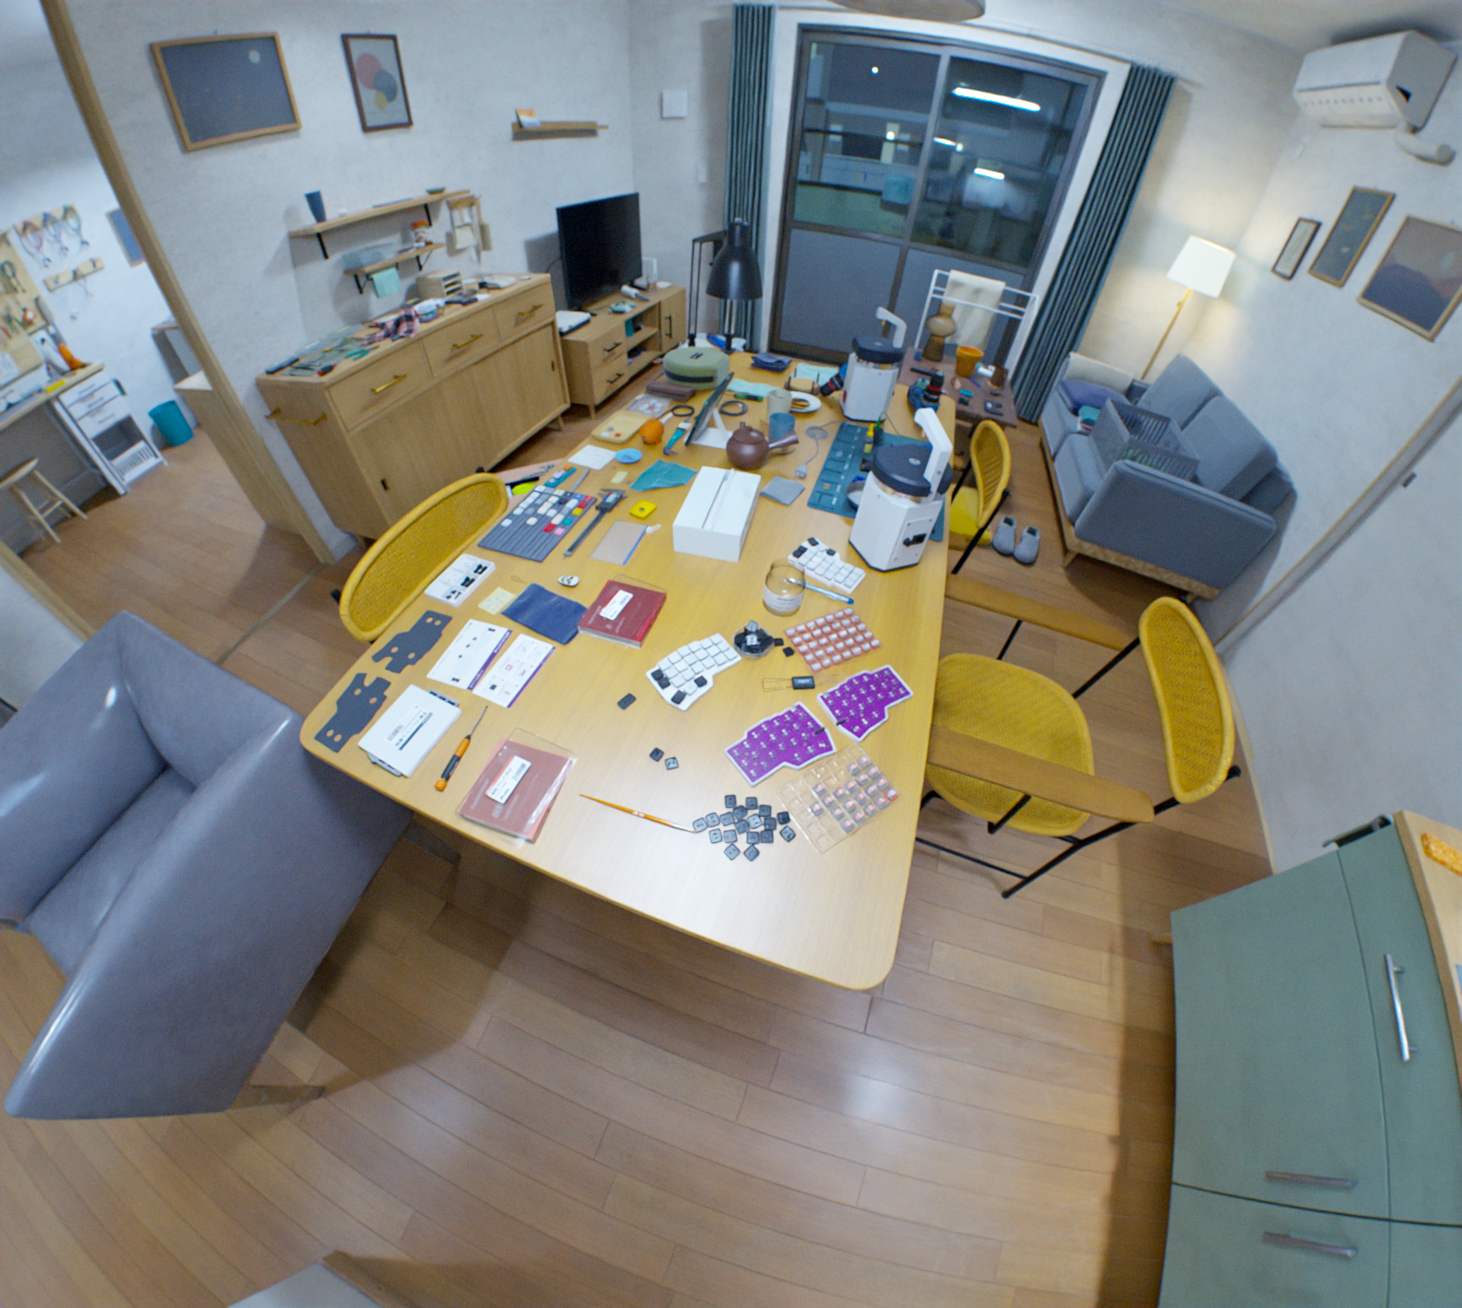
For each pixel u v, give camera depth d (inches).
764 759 26.55
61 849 25.84
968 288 97.23
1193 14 50.52
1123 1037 40.05
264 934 26.59
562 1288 27.70
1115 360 106.37
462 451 77.08
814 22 74.91
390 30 44.92
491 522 41.98
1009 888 49.69
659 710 28.40
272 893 26.85
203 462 97.86
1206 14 49.45
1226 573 69.17
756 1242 30.78
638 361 118.73
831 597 34.58
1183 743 30.33
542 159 82.29
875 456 32.15
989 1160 34.33
